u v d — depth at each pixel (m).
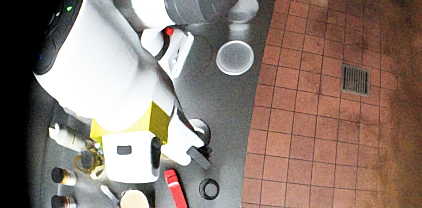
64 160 0.581
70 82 0.114
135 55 0.170
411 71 2.187
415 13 2.356
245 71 0.842
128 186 0.663
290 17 1.933
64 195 0.563
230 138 0.794
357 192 1.855
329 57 1.970
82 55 0.111
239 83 0.830
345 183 1.840
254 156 1.685
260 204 1.645
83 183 0.602
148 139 0.222
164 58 0.671
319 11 2.021
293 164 1.754
